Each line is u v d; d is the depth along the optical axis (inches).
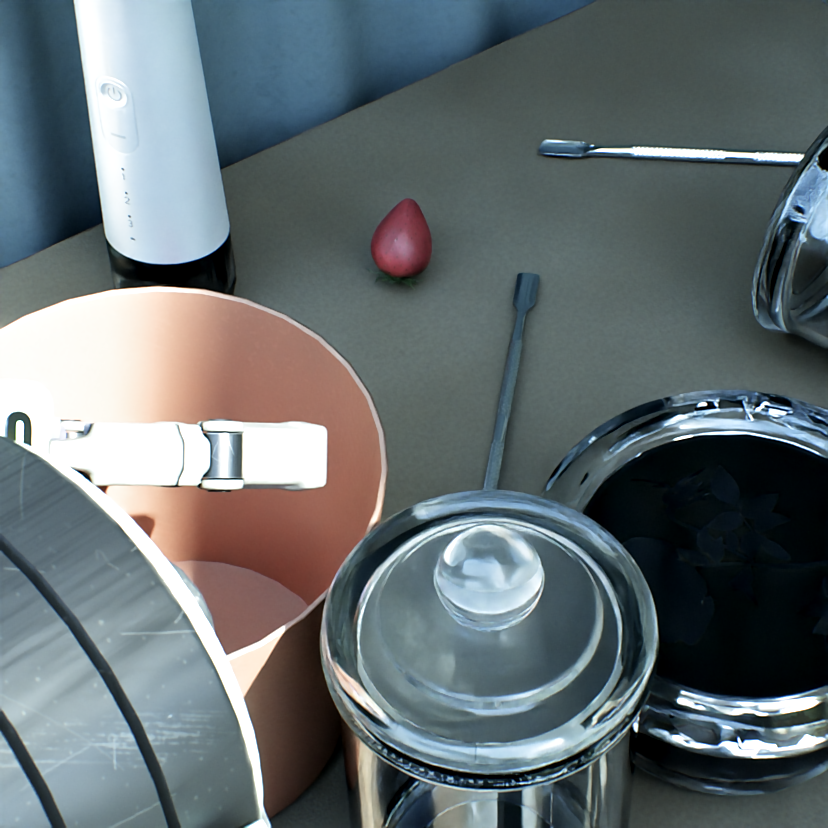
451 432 29.24
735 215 31.75
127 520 9.42
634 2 34.92
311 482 22.73
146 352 25.60
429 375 29.91
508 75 33.86
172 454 21.34
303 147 32.93
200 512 27.23
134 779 8.89
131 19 26.75
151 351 25.60
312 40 32.94
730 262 31.14
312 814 25.55
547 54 34.15
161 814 9.00
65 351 25.30
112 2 26.57
